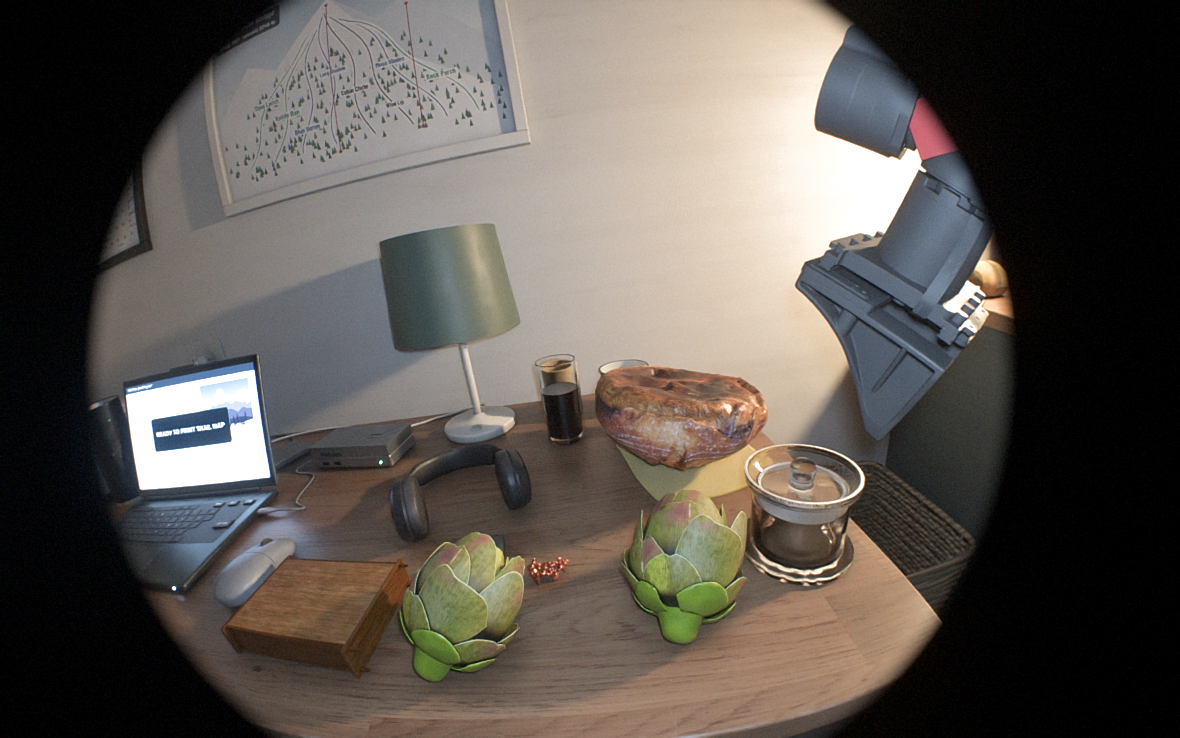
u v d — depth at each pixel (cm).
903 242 20.3
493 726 25.4
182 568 42.8
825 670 24.7
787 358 82.9
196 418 61.5
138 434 61.7
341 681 29.7
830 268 23.2
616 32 65.3
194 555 45.4
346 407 88.8
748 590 33.2
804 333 81.2
